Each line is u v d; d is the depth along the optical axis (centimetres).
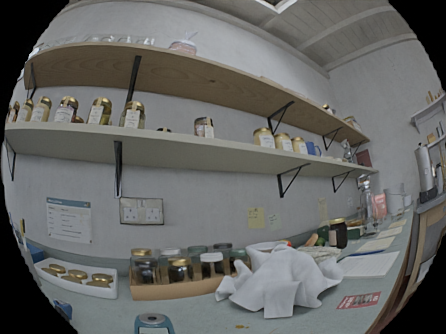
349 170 106.6
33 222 30.4
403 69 96.8
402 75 100.7
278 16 118.7
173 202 63.7
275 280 28.9
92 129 34.7
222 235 69.1
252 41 127.1
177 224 61.9
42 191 37.1
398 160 117.7
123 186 56.1
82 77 49.9
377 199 98.0
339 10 96.4
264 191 85.8
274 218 83.8
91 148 42.1
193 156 57.1
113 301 24.4
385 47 110.1
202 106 82.4
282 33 148.2
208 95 78.7
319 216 102.8
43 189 37.6
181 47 65.3
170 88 70.7
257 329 18.9
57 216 38.7
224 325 21.2
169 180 65.4
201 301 31.9
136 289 29.3
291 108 93.2
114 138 39.3
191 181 69.6
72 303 14.3
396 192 89.8
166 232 59.0
